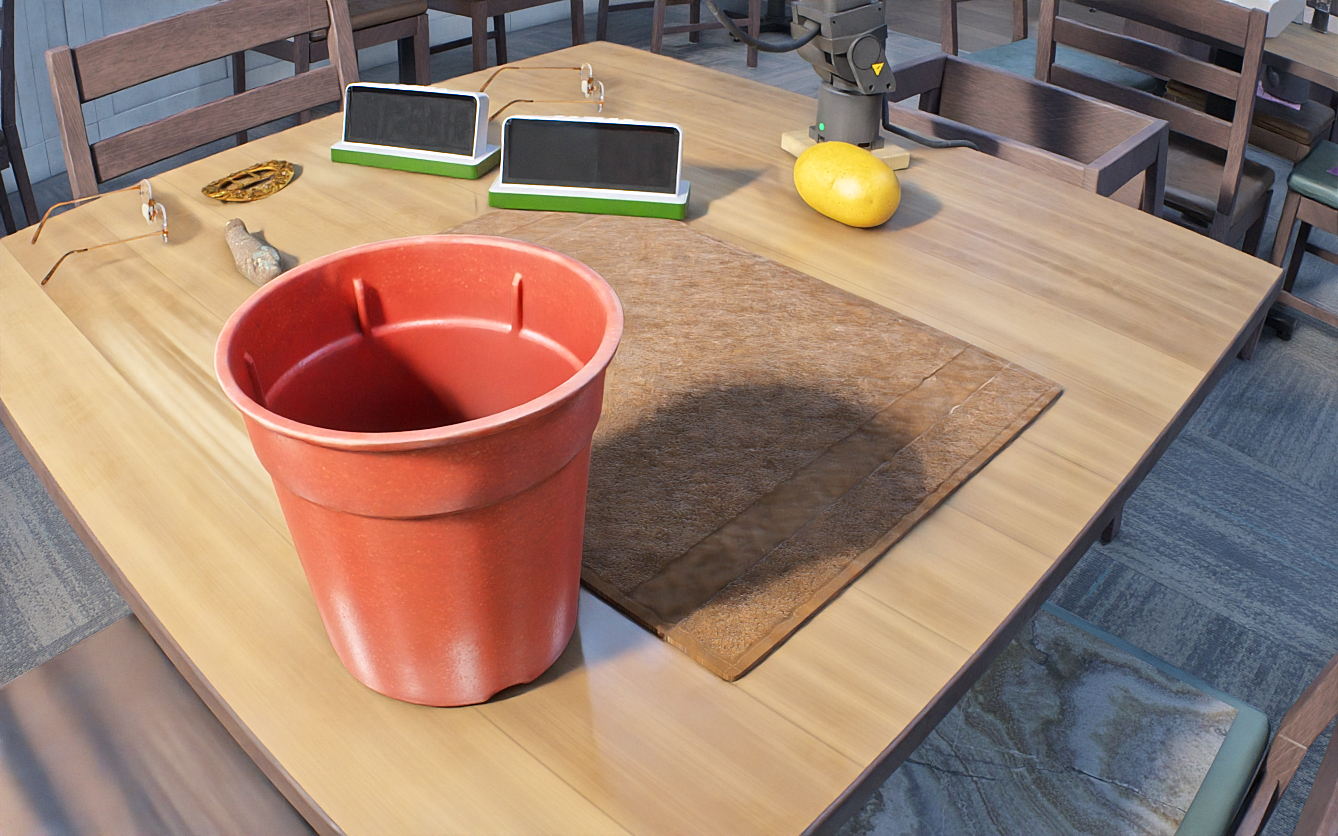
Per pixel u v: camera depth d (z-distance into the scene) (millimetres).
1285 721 800
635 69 1258
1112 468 634
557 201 882
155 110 3192
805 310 767
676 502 585
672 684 485
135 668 816
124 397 651
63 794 699
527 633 455
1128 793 759
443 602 419
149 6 3008
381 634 433
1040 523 588
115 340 711
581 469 439
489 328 500
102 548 532
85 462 592
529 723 461
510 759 444
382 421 513
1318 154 2159
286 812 719
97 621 1473
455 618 426
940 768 784
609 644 503
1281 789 822
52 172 2978
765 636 506
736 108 1146
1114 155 1181
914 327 755
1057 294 821
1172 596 1636
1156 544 1743
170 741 758
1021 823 740
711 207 919
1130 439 660
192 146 1206
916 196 966
